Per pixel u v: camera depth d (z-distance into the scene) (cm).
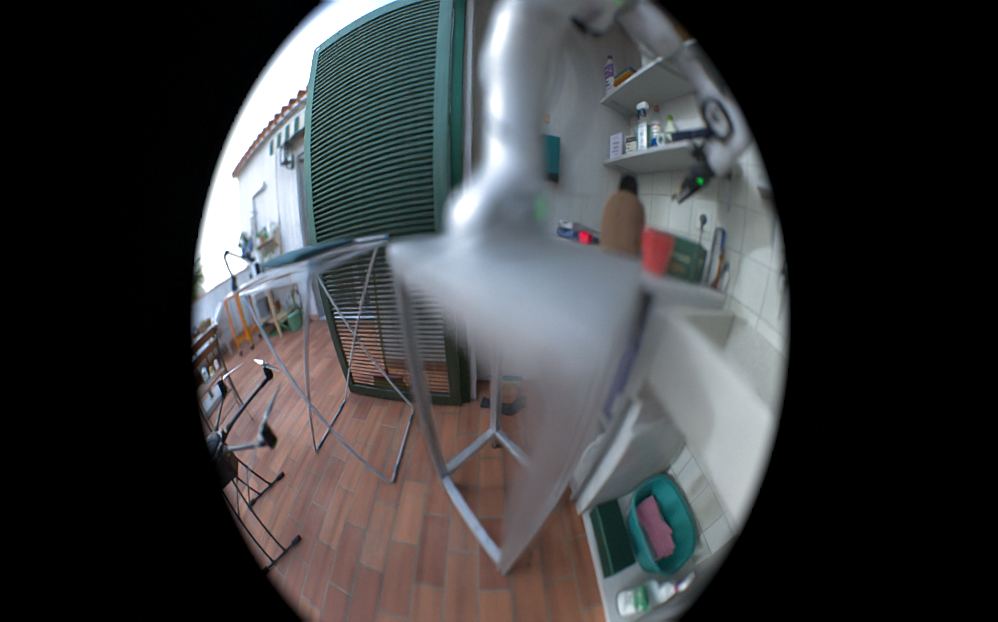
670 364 27.4
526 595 41.3
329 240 80.0
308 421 90.9
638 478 58.0
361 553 45.2
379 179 72.2
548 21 12.1
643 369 35.9
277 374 117.2
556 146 80.7
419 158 70.7
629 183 47.6
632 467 51.0
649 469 56.5
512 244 24.5
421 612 33.5
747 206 19.4
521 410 120.7
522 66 18.1
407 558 49.9
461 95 62.2
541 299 11.4
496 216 24.0
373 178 71.3
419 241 39.0
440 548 56.0
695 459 43.7
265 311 169.5
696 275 39.1
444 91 58.5
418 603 36.2
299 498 50.4
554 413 12.2
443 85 57.3
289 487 51.4
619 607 25.4
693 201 47.4
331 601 22.4
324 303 93.6
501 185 23.6
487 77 26.1
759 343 18.7
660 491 53.8
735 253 29.5
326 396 113.4
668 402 26.9
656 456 52.0
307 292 39.2
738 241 27.1
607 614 26.4
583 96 73.8
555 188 96.5
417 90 57.3
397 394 119.3
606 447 54.7
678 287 33.1
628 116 74.3
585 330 8.6
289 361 137.0
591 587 38.4
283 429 77.2
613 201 51.6
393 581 40.6
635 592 23.5
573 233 83.9
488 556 54.8
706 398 17.5
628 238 50.2
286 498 45.7
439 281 20.8
